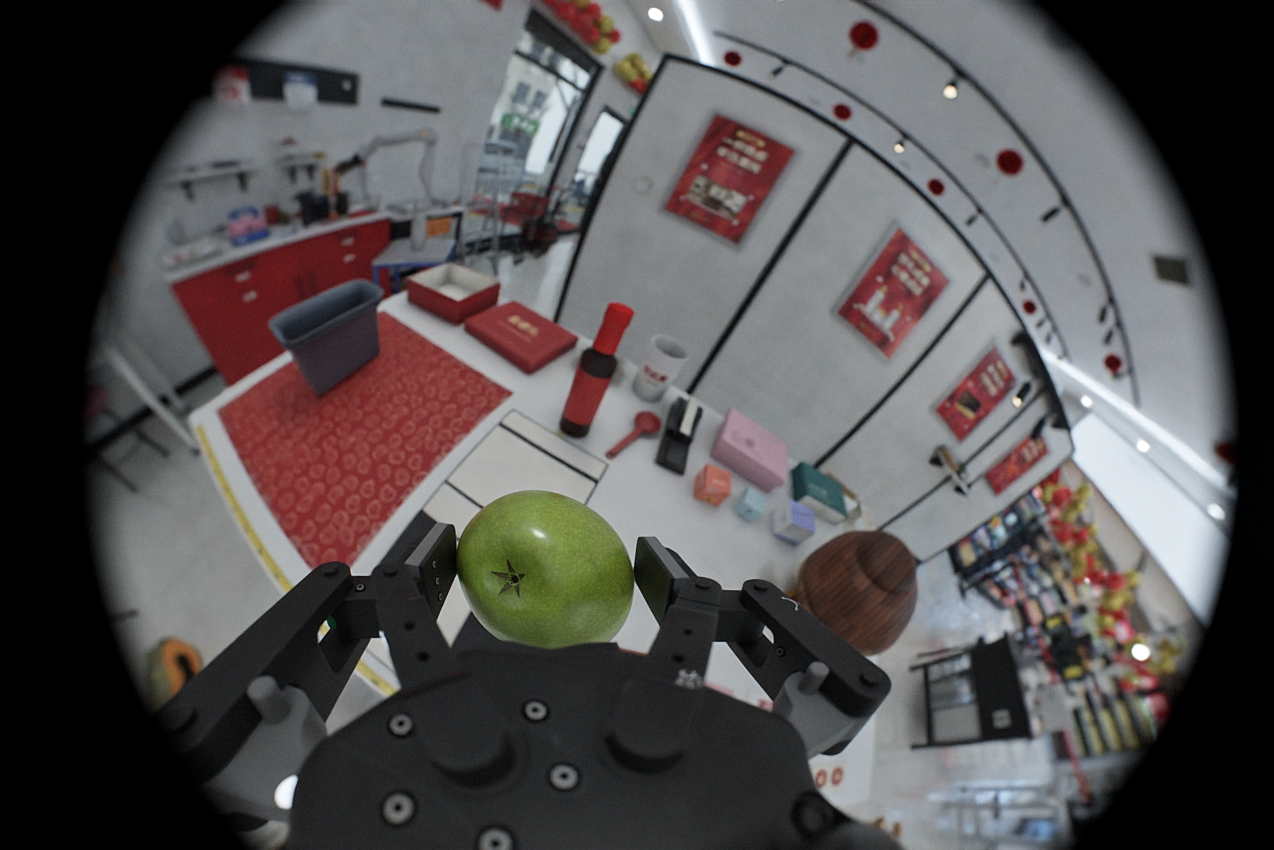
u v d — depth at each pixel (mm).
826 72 1335
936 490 1785
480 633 264
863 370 1529
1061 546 2162
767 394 1856
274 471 205
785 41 1141
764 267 1386
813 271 1305
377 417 358
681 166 1127
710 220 1299
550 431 507
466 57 746
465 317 584
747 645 81
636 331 1859
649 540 119
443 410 433
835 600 352
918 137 1431
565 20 848
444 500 347
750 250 1351
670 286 1615
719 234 1337
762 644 81
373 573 50
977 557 2591
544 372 597
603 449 535
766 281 1432
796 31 948
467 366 516
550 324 665
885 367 1459
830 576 381
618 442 561
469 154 1536
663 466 563
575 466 485
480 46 733
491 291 625
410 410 399
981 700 736
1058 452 1060
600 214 1418
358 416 338
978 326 1029
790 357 1658
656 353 588
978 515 1732
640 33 1473
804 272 1327
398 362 439
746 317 1600
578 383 448
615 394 643
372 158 848
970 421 1361
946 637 1790
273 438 222
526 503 102
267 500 181
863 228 1049
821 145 847
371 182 970
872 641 305
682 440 596
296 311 235
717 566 473
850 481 2038
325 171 577
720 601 85
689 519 515
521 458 449
